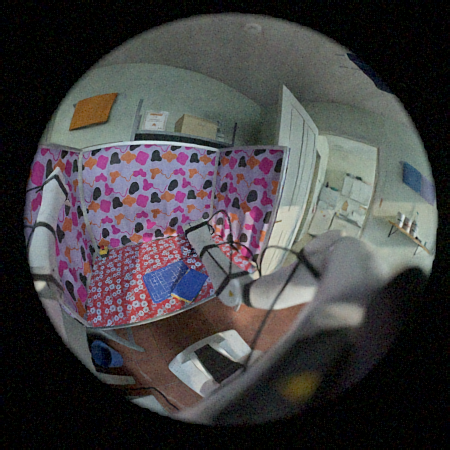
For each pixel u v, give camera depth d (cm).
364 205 200.5
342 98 40.1
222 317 96.0
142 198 70.4
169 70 41.9
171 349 51.5
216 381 11.2
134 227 73.3
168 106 70.7
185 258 75.6
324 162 234.4
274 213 60.9
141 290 44.2
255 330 83.5
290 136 65.7
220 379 12.1
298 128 67.7
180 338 65.0
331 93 44.2
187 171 86.7
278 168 58.2
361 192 188.3
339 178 253.9
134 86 34.0
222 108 105.6
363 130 45.2
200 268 70.7
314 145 93.1
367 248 7.3
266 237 67.2
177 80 56.1
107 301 27.7
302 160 85.8
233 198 90.6
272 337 74.5
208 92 84.0
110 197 53.2
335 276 6.9
